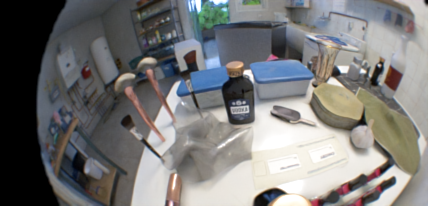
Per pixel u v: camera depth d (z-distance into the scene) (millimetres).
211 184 200
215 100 360
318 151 226
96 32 1230
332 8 1138
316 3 1404
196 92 305
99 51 1332
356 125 258
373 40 738
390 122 218
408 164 116
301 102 341
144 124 1538
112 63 1810
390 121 218
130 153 1159
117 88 149
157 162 230
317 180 185
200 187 195
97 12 862
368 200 85
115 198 672
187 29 2302
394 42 476
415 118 378
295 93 373
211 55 3366
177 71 2585
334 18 1195
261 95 377
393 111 259
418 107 339
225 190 191
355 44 909
